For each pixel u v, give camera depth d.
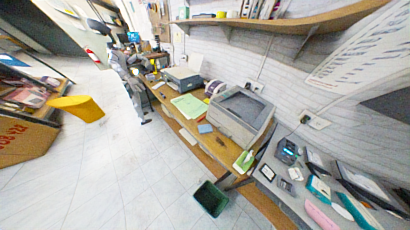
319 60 0.445
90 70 3.088
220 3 0.650
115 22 2.616
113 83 2.470
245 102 0.639
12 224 0.726
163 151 1.253
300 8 0.425
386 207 0.409
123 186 0.864
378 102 0.383
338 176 0.462
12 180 0.881
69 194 0.798
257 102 0.666
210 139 0.600
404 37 0.351
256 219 0.784
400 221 0.398
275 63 0.613
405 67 0.365
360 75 0.401
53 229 0.692
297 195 0.385
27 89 1.396
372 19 0.361
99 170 0.931
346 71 0.412
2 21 3.259
